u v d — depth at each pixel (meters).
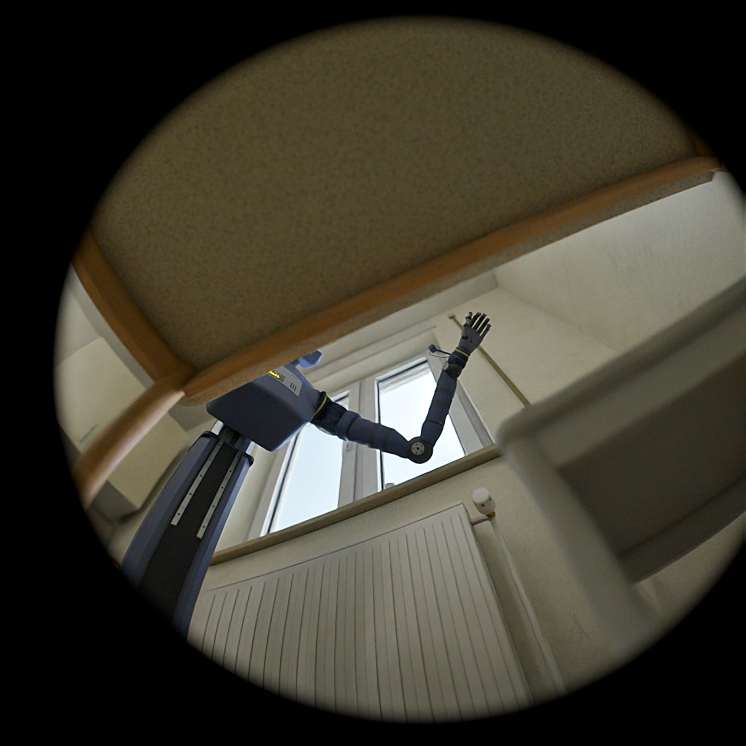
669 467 0.419
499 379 1.392
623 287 0.997
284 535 1.059
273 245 0.478
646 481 0.423
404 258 0.516
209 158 0.407
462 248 0.497
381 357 2.244
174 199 0.423
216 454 0.792
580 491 0.406
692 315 0.321
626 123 0.459
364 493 1.292
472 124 0.440
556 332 1.529
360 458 1.529
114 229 0.421
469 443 1.295
